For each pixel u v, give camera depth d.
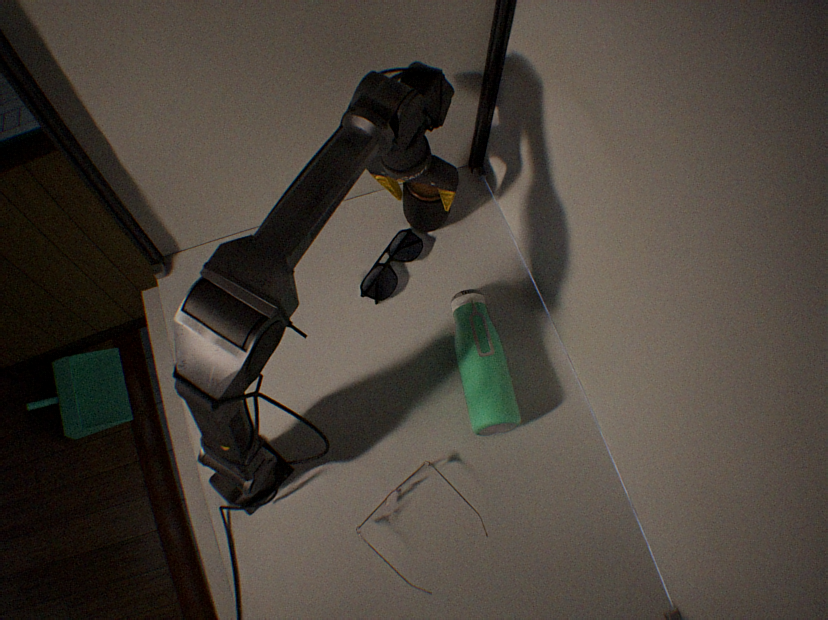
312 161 0.608
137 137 0.718
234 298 0.516
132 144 0.725
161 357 0.921
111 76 0.616
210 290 0.516
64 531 1.533
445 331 0.947
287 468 0.856
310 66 0.722
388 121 0.576
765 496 0.519
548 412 0.902
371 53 0.738
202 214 0.920
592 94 0.619
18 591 1.455
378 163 0.759
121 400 1.686
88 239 1.270
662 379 0.665
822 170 0.355
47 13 0.508
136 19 0.563
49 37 0.534
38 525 1.534
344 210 1.026
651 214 0.587
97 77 0.608
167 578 1.503
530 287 0.979
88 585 1.480
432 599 0.796
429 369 0.923
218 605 0.784
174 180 0.822
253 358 0.513
